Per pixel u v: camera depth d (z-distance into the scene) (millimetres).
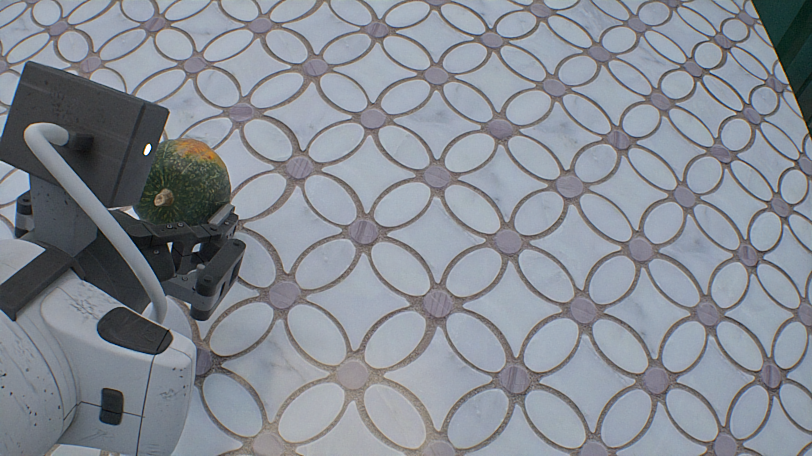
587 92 608
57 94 241
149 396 252
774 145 602
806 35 1235
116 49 593
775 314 504
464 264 506
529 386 461
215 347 457
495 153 561
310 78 587
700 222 544
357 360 461
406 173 543
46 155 203
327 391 448
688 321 495
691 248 530
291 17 627
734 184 570
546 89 604
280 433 430
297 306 478
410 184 538
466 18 645
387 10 641
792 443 446
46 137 207
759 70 659
